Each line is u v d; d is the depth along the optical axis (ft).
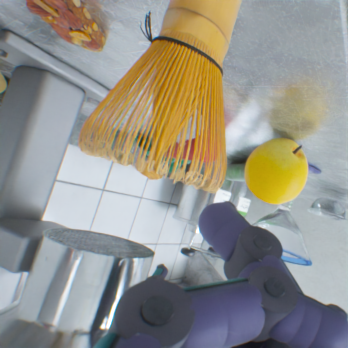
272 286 0.199
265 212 4.750
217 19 0.438
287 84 0.823
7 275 1.262
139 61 0.412
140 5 0.653
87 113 2.367
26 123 1.202
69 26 0.759
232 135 1.634
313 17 0.531
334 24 0.532
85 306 0.960
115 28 0.794
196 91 0.407
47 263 0.955
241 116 1.240
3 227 1.087
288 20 0.559
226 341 0.174
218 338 0.168
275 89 0.878
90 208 2.715
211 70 0.462
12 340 0.894
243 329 0.177
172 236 3.962
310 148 1.422
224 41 0.457
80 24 0.735
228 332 0.172
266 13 0.558
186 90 0.398
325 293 4.328
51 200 2.373
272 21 0.576
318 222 4.505
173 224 3.916
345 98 0.803
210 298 0.172
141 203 3.286
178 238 4.100
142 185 3.233
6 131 1.221
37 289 0.951
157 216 3.585
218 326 0.167
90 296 0.965
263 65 0.757
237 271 0.258
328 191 2.737
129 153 0.373
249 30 0.628
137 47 0.871
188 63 0.410
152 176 0.446
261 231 0.273
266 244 0.260
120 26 0.775
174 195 3.780
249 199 4.095
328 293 4.317
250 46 0.687
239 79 0.883
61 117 1.303
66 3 0.663
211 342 0.165
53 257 0.953
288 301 0.196
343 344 0.199
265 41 0.650
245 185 3.973
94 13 0.747
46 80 1.221
